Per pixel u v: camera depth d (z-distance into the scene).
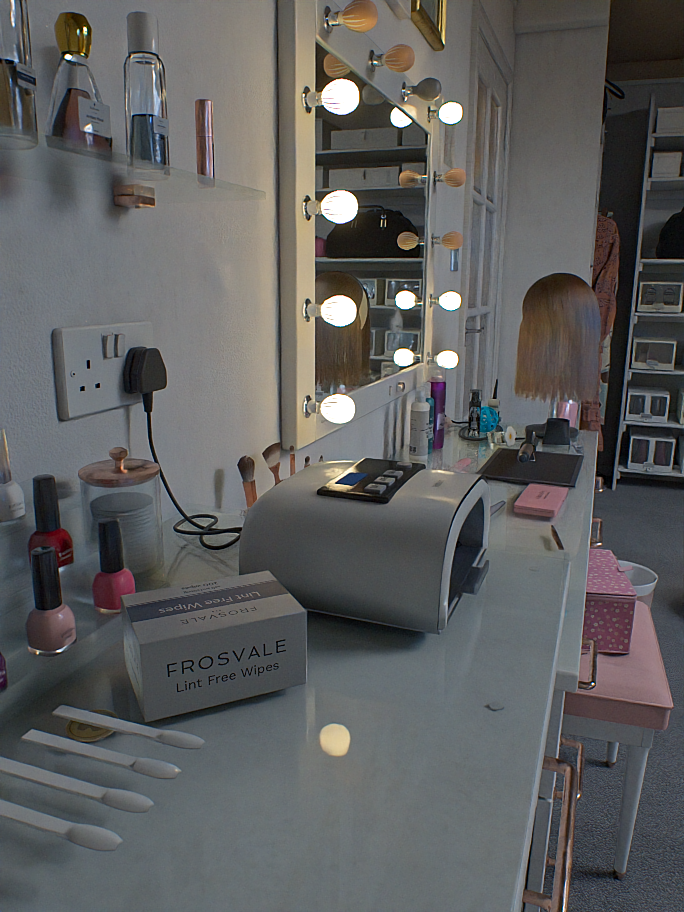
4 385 0.589
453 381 2.393
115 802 0.341
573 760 1.755
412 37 1.586
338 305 1.055
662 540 3.298
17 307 0.594
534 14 2.868
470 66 2.189
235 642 0.447
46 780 0.357
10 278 0.584
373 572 0.549
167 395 0.817
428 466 1.489
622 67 3.860
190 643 0.433
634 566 2.318
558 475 1.530
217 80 0.849
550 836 1.507
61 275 0.639
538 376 2.041
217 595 0.486
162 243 0.779
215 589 0.495
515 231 3.184
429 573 0.533
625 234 4.093
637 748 1.305
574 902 1.340
